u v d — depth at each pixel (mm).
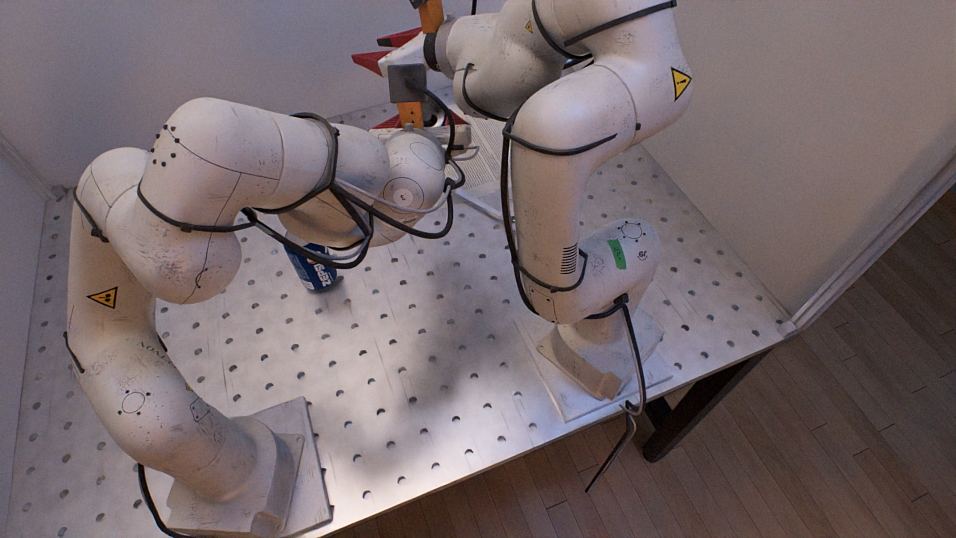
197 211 362
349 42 1044
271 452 642
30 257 921
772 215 809
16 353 806
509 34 512
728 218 907
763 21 709
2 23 795
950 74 517
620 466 1453
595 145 404
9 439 732
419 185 531
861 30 588
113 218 390
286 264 924
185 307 875
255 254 939
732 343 819
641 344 719
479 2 1084
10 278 849
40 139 954
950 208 1974
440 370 798
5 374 767
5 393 754
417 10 1046
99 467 721
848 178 665
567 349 728
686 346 813
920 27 529
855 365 1613
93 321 492
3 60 834
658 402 1328
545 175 417
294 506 675
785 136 737
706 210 957
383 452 727
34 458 729
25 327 847
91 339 497
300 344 830
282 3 938
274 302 877
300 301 877
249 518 598
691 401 1116
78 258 457
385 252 935
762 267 866
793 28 669
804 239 764
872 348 1645
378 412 770
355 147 452
